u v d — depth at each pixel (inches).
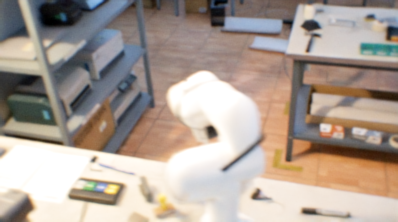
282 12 188.63
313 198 49.71
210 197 37.62
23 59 80.89
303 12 106.13
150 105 130.43
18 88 91.35
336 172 103.72
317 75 142.21
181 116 34.04
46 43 85.06
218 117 29.61
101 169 55.67
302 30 97.42
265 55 155.80
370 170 103.72
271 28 174.96
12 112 90.55
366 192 97.84
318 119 104.96
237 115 28.99
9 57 81.49
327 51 88.33
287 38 166.65
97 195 50.58
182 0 207.23
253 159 29.81
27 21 72.06
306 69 119.27
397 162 105.58
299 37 94.47
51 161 57.40
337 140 100.20
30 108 88.54
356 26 97.79
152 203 50.29
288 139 103.42
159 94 137.17
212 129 40.49
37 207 50.66
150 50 163.78
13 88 94.90
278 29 173.82
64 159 57.61
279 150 111.41
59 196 51.90
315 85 117.00
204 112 32.99
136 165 55.99
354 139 99.95
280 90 135.63
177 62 154.63
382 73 141.24
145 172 54.79
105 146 108.85
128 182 53.42
